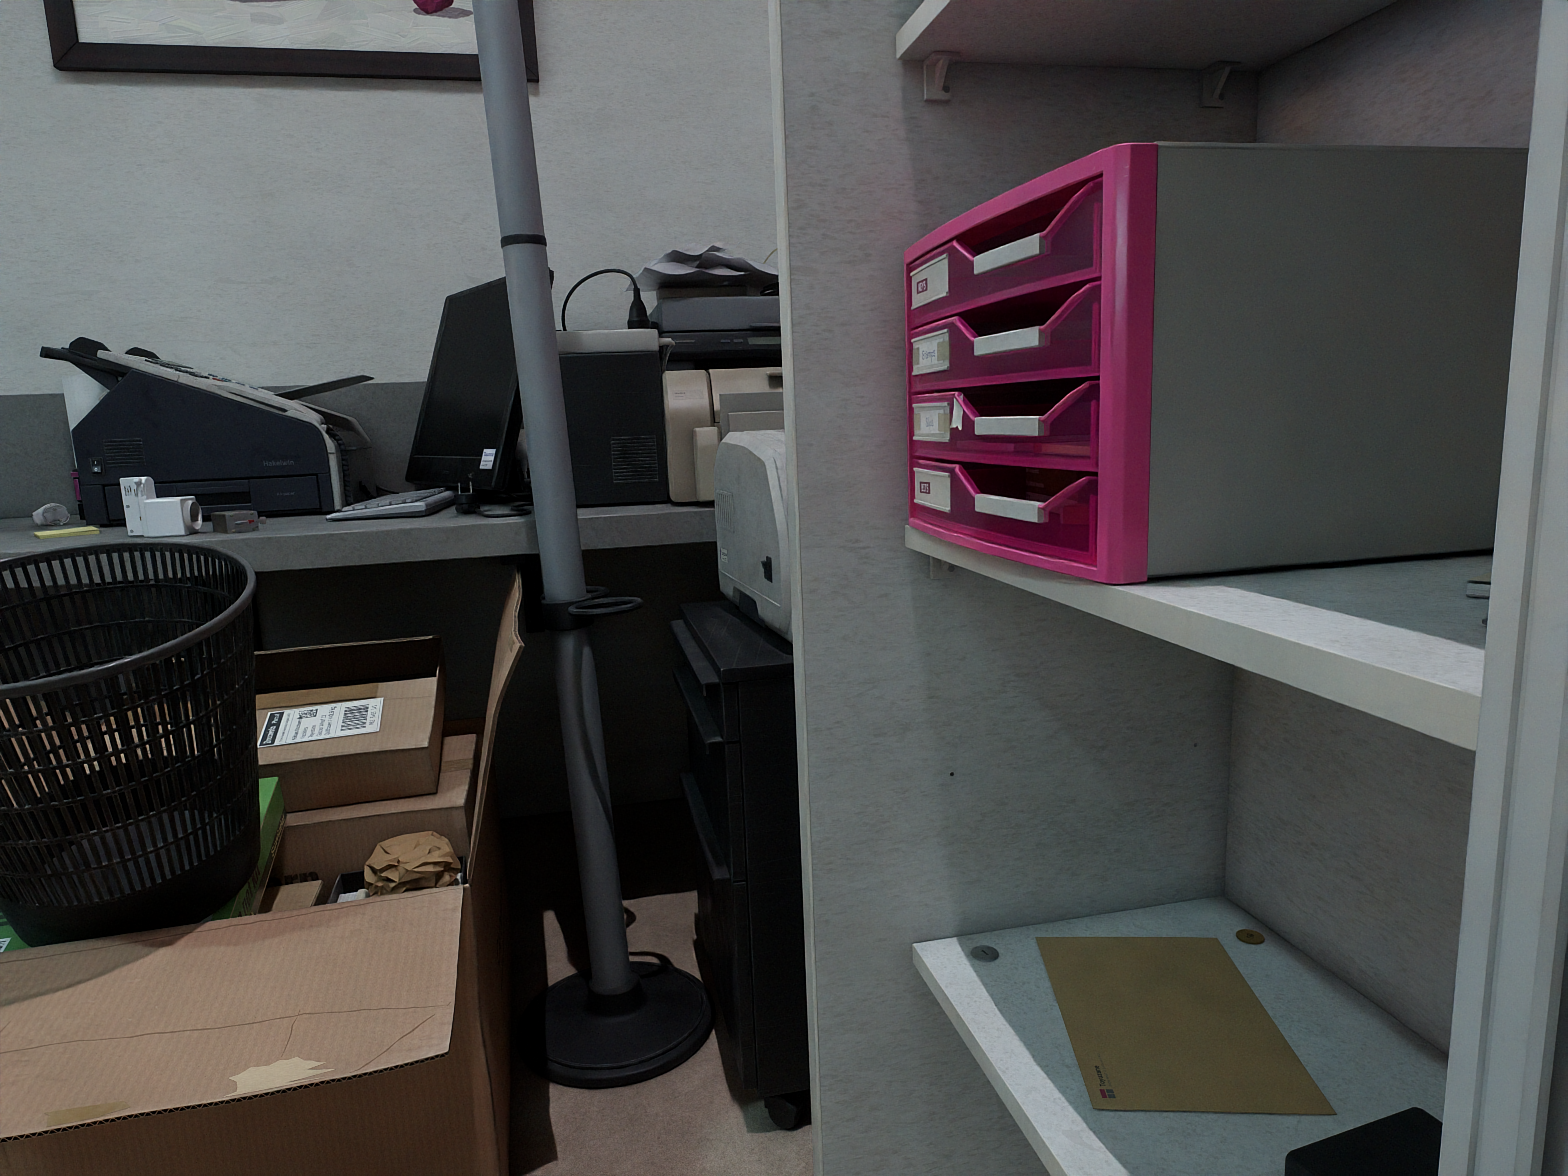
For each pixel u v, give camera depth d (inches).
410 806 50.37
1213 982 32.35
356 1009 32.58
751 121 82.47
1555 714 7.91
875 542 32.94
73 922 36.04
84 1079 29.64
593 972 55.96
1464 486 21.81
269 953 35.37
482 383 68.87
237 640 36.79
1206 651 17.54
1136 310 19.51
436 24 75.88
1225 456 20.45
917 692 34.16
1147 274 19.43
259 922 37.13
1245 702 36.16
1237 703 36.61
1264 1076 27.79
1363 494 21.30
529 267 49.68
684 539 58.52
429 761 51.19
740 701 43.74
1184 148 19.18
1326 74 30.19
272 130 75.28
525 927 68.58
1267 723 35.07
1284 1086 27.36
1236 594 19.11
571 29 78.46
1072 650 35.15
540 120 79.08
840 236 31.04
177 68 72.50
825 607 32.95
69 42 70.88
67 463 75.39
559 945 66.02
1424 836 28.78
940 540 29.85
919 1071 36.71
